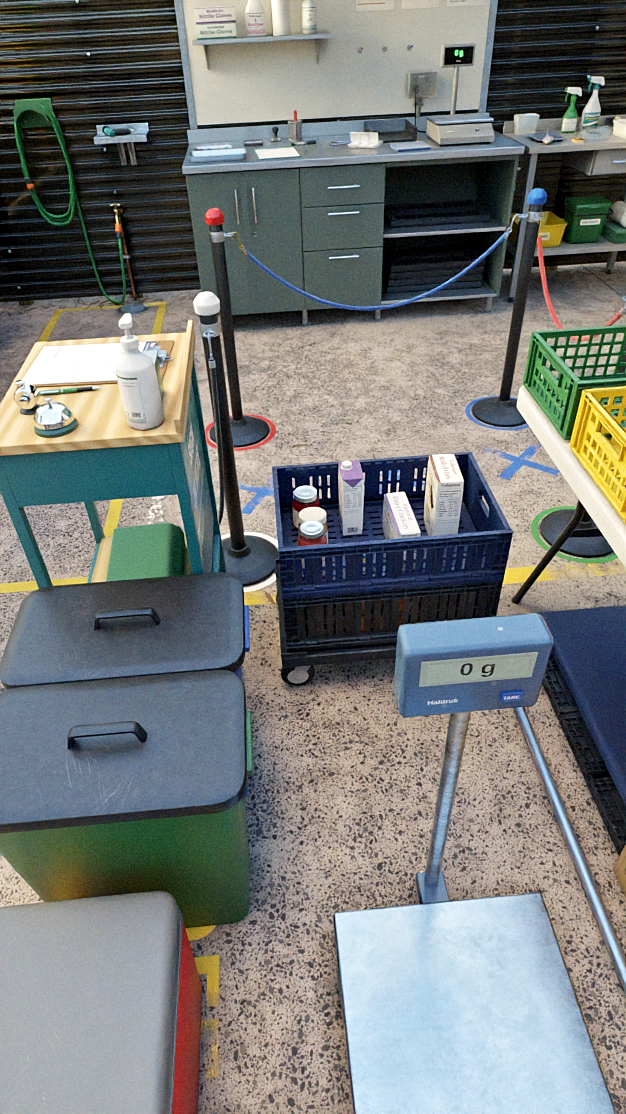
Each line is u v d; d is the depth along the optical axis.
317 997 1.382
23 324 4.351
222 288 2.727
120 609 1.398
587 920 1.474
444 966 1.344
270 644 2.134
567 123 3.998
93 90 3.896
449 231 3.838
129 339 1.242
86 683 1.298
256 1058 1.306
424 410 3.267
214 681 1.290
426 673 0.985
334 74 3.873
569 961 1.414
